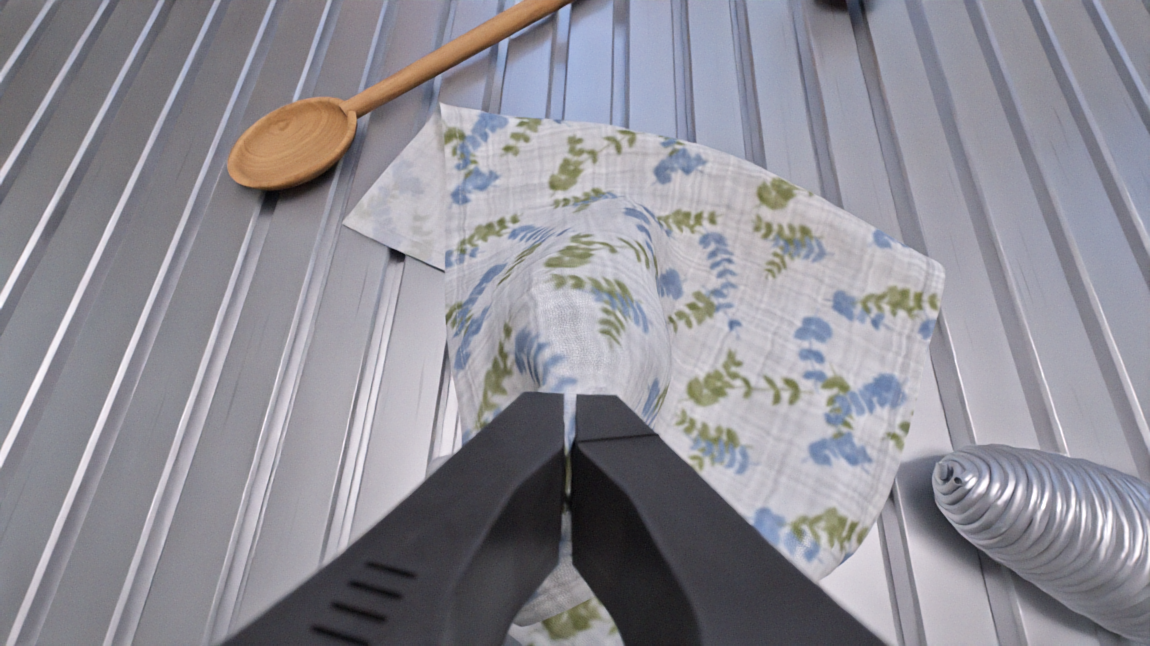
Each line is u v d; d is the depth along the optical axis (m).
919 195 0.228
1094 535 0.137
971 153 0.236
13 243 0.223
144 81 0.261
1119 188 0.229
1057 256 0.215
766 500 0.172
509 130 0.233
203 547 0.175
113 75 0.263
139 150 0.243
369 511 0.179
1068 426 0.187
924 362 0.195
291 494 0.181
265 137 0.233
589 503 0.073
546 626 0.156
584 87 0.255
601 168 0.229
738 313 0.204
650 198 0.225
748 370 0.194
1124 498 0.141
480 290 0.179
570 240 0.157
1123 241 0.217
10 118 0.252
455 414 0.203
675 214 0.222
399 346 0.202
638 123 0.246
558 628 0.156
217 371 0.208
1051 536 0.140
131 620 0.172
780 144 0.240
